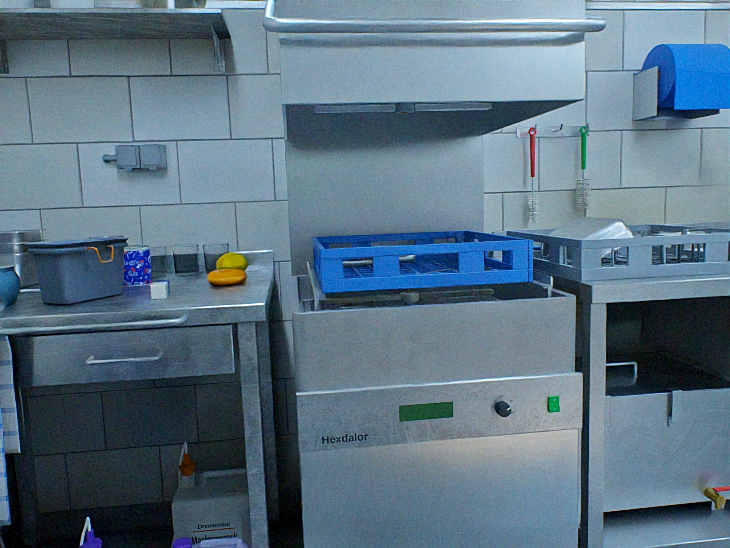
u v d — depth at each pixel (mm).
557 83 1236
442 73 1204
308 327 1247
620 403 1562
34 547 1904
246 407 1312
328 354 1260
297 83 1171
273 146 1909
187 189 1891
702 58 1838
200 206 1903
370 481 1305
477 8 1197
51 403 1918
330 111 1526
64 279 1316
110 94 1829
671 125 2067
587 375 1406
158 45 1830
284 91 1170
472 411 1299
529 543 1372
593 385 1399
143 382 1946
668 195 2096
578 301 2102
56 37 1768
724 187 2120
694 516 1617
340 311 1252
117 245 1421
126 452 1967
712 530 1548
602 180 2059
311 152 1852
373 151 1875
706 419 1600
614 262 1652
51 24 1644
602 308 1379
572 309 1319
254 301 1292
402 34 1185
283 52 1161
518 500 1355
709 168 2103
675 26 2026
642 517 1621
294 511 2063
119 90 1831
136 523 1999
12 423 1215
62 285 1318
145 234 1892
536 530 1370
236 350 1358
